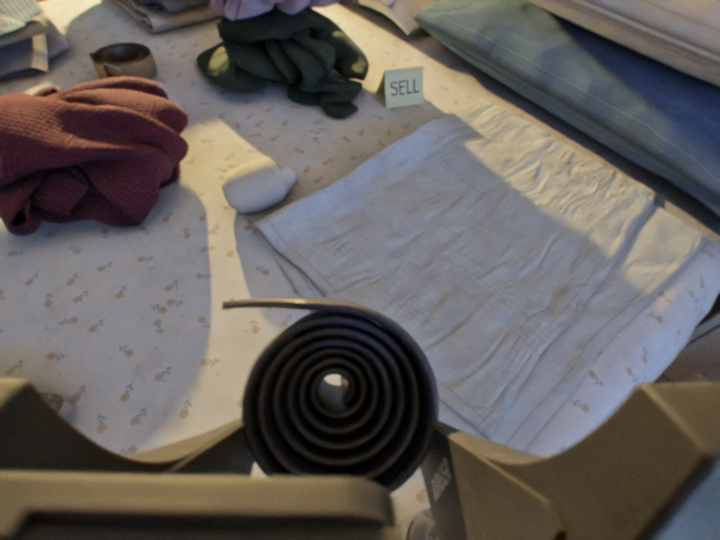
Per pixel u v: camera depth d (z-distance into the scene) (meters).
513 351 0.398
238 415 0.352
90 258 0.446
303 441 0.141
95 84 0.511
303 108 0.644
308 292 0.429
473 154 0.587
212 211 0.495
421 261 0.461
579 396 0.377
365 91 0.687
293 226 0.471
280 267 0.448
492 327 0.414
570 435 0.359
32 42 0.670
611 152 0.617
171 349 0.388
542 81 0.604
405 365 0.132
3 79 0.653
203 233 0.473
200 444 0.095
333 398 0.168
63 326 0.394
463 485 0.097
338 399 0.167
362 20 0.854
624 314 0.434
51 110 0.440
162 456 0.082
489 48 0.651
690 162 0.488
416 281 0.444
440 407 0.363
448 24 0.690
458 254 0.470
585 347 0.407
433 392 0.124
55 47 0.691
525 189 0.546
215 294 0.425
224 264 0.448
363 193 0.521
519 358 0.393
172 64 0.710
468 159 0.579
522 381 0.379
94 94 0.485
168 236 0.470
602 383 0.387
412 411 0.132
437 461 0.119
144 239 0.467
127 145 0.443
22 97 0.457
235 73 0.628
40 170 0.439
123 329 0.398
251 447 0.124
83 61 0.708
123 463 0.061
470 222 0.503
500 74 0.659
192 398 0.359
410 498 0.320
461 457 0.098
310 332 0.133
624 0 0.483
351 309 0.125
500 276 0.454
